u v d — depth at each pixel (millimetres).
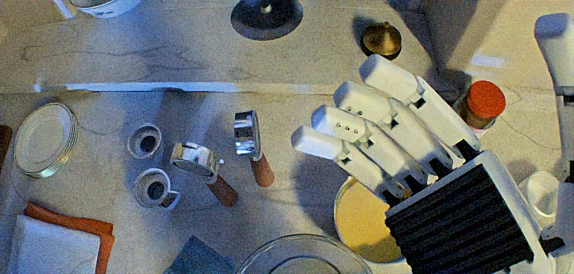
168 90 622
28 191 552
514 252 139
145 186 530
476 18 446
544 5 373
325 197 542
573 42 82
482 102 474
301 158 575
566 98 108
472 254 156
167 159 580
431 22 630
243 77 597
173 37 653
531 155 560
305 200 541
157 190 553
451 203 162
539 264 133
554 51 88
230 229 521
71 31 687
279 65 607
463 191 158
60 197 547
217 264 484
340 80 588
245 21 646
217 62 616
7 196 546
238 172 566
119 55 638
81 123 622
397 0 686
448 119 159
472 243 156
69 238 494
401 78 148
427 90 157
